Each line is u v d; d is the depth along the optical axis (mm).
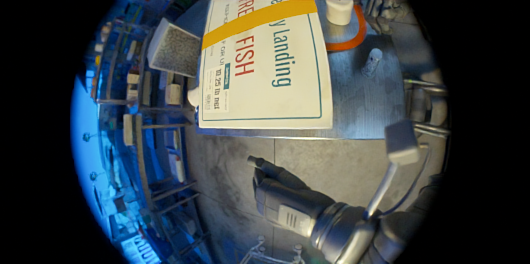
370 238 55
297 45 173
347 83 261
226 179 1609
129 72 962
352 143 958
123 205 1029
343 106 269
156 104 2666
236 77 224
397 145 54
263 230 1392
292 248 1209
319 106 165
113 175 5296
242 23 215
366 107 243
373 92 232
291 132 330
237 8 221
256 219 1431
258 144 1370
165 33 808
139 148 1133
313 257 1074
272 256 1353
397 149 53
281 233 1278
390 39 189
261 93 203
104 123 5965
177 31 879
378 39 207
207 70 259
